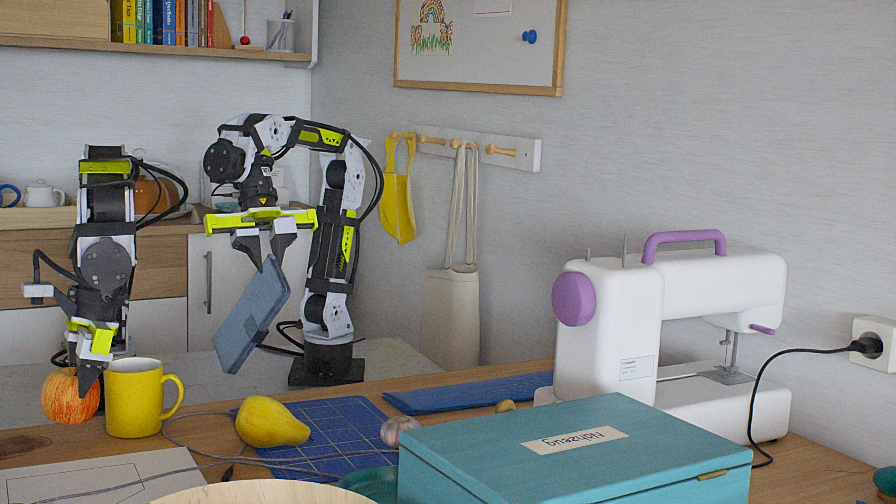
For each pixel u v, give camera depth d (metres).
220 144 1.543
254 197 1.574
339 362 1.819
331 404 1.495
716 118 1.585
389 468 1.198
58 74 2.667
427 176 2.431
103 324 1.252
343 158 2.866
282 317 2.691
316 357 1.812
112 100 2.752
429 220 2.433
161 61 2.804
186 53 2.619
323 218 1.808
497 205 2.161
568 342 1.290
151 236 2.465
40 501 1.105
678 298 1.288
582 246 1.905
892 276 1.322
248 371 1.863
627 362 1.245
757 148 1.514
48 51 2.644
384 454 1.305
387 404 1.516
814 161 1.423
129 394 1.310
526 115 2.048
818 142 1.415
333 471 1.241
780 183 1.479
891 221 1.319
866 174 1.349
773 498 1.229
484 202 2.207
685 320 1.668
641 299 1.240
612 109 1.808
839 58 1.378
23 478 1.172
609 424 1.050
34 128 2.659
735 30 1.541
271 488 0.987
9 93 2.612
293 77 3.019
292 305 2.700
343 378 1.799
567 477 0.902
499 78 2.107
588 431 1.025
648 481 0.915
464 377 1.673
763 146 1.504
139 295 2.475
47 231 2.321
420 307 2.495
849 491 1.262
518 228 2.094
